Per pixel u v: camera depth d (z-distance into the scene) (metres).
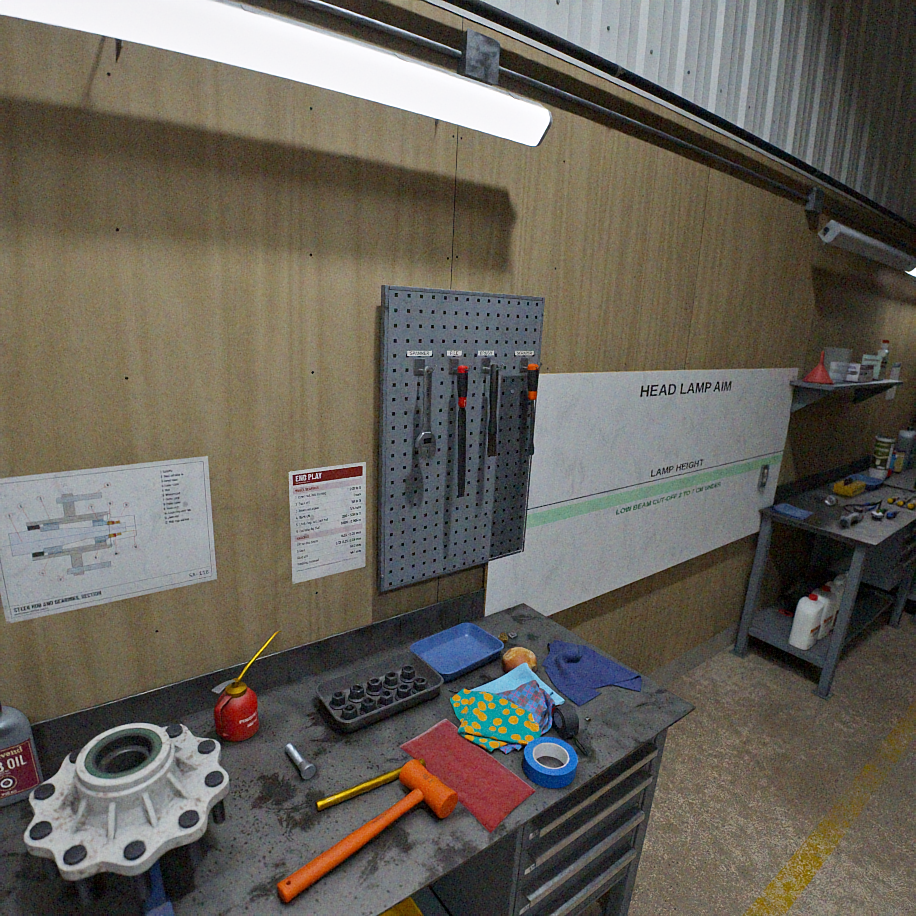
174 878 0.946
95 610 1.203
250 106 1.149
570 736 1.347
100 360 1.102
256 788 1.156
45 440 1.075
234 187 1.172
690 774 2.342
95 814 0.862
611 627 2.467
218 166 1.143
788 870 1.894
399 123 1.354
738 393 2.579
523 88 1.540
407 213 1.426
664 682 2.919
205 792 0.947
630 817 1.481
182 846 1.009
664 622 2.752
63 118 0.967
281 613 1.482
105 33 0.881
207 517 1.273
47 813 0.873
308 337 1.351
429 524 1.660
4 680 1.121
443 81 1.216
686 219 2.113
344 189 1.314
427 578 1.705
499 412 1.720
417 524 1.633
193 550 1.271
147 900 0.874
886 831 2.045
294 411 1.374
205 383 1.235
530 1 1.506
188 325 1.185
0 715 1.026
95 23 0.858
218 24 0.940
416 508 1.618
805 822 2.097
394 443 1.521
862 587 3.738
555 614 2.198
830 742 2.536
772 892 1.813
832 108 2.659
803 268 2.784
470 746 1.310
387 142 1.348
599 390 1.975
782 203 2.519
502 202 1.592
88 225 1.034
